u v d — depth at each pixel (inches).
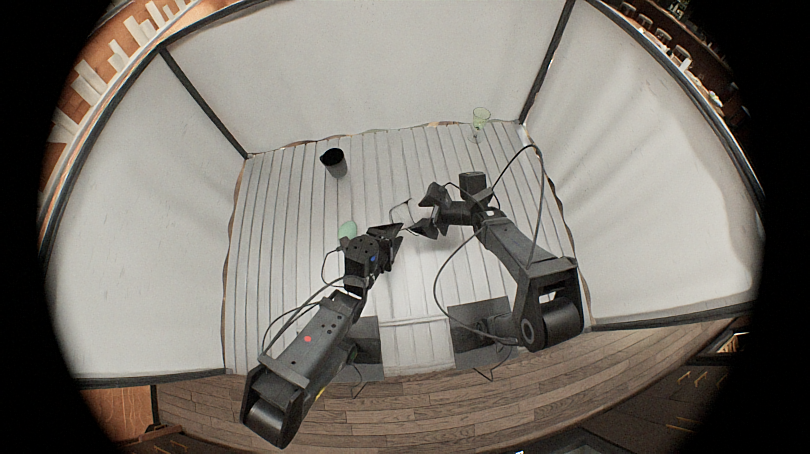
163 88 18.91
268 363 11.37
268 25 19.81
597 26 16.74
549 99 29.52
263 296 28.69
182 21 65.50
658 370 45.42
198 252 25.62
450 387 52.03
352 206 33.73
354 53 25.62
